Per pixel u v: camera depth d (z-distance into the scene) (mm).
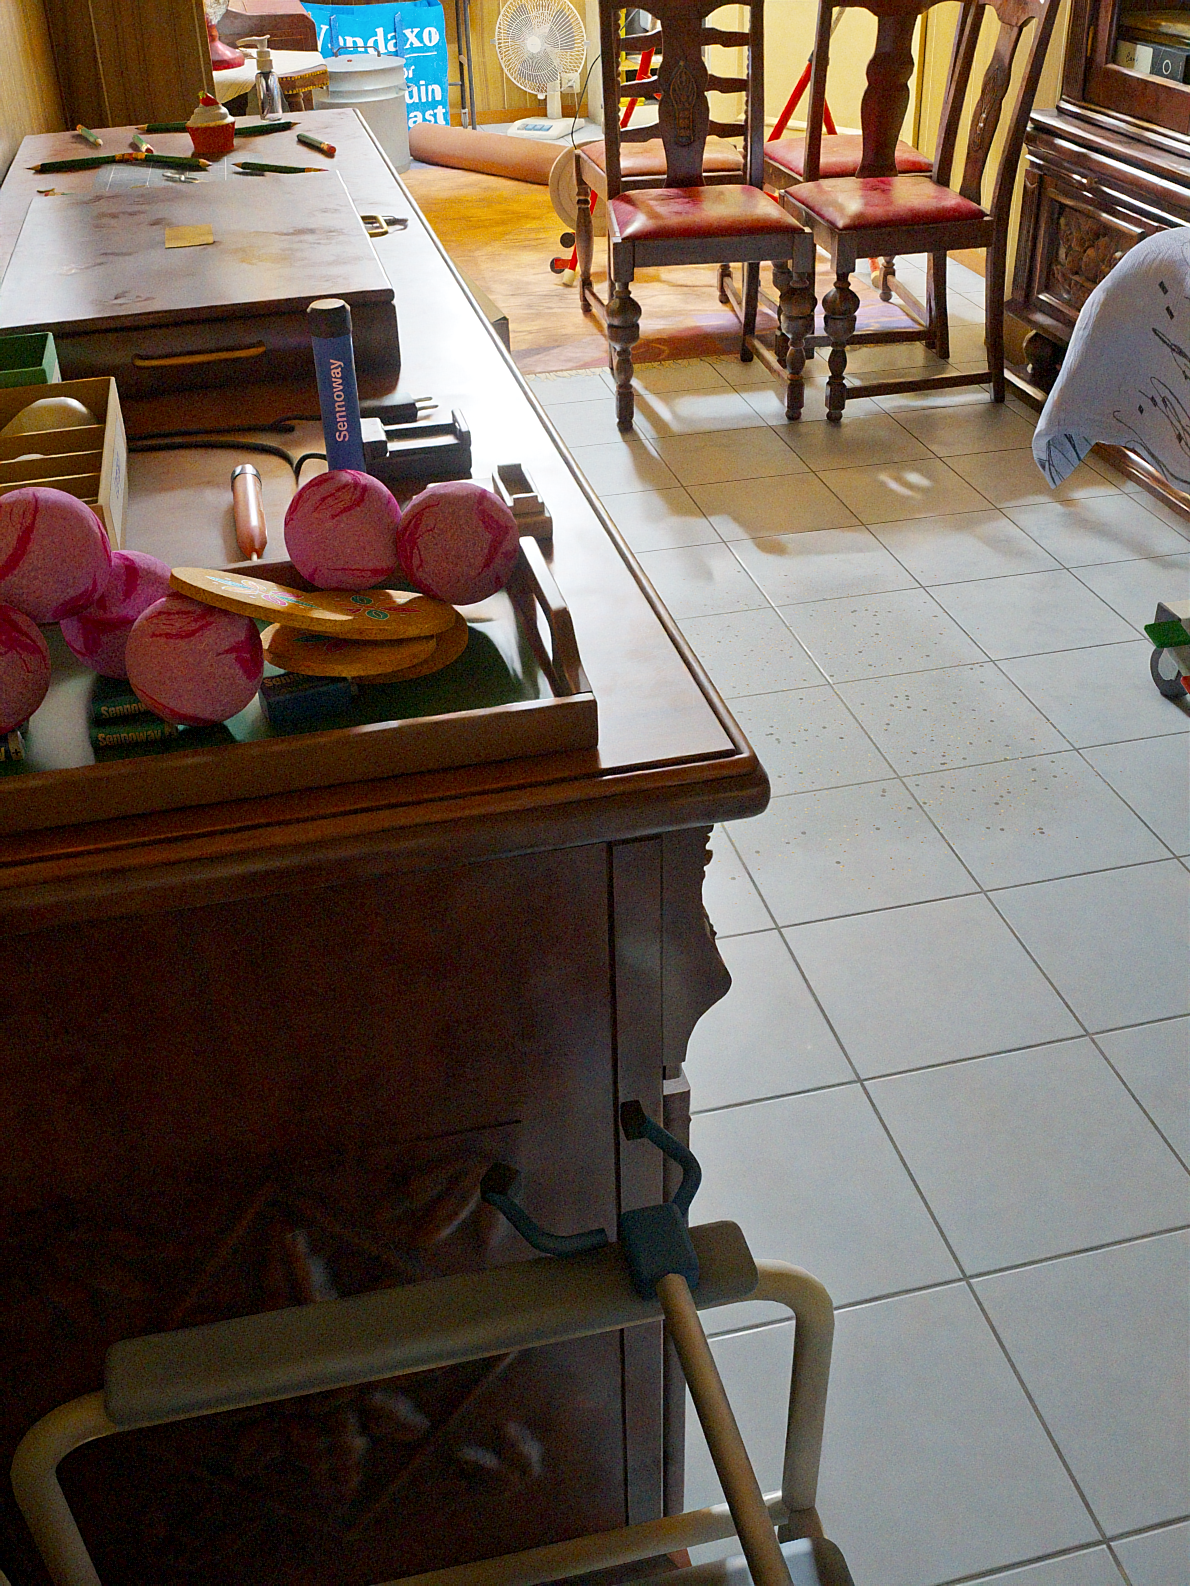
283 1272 919
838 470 3413
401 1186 907
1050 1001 1935
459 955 825
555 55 6725
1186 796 2309
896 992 1958
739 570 2998
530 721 757
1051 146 3411
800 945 2042
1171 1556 1322
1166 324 2262
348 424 928
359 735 739
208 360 1220
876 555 3040
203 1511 1034
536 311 4469
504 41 6865
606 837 764
